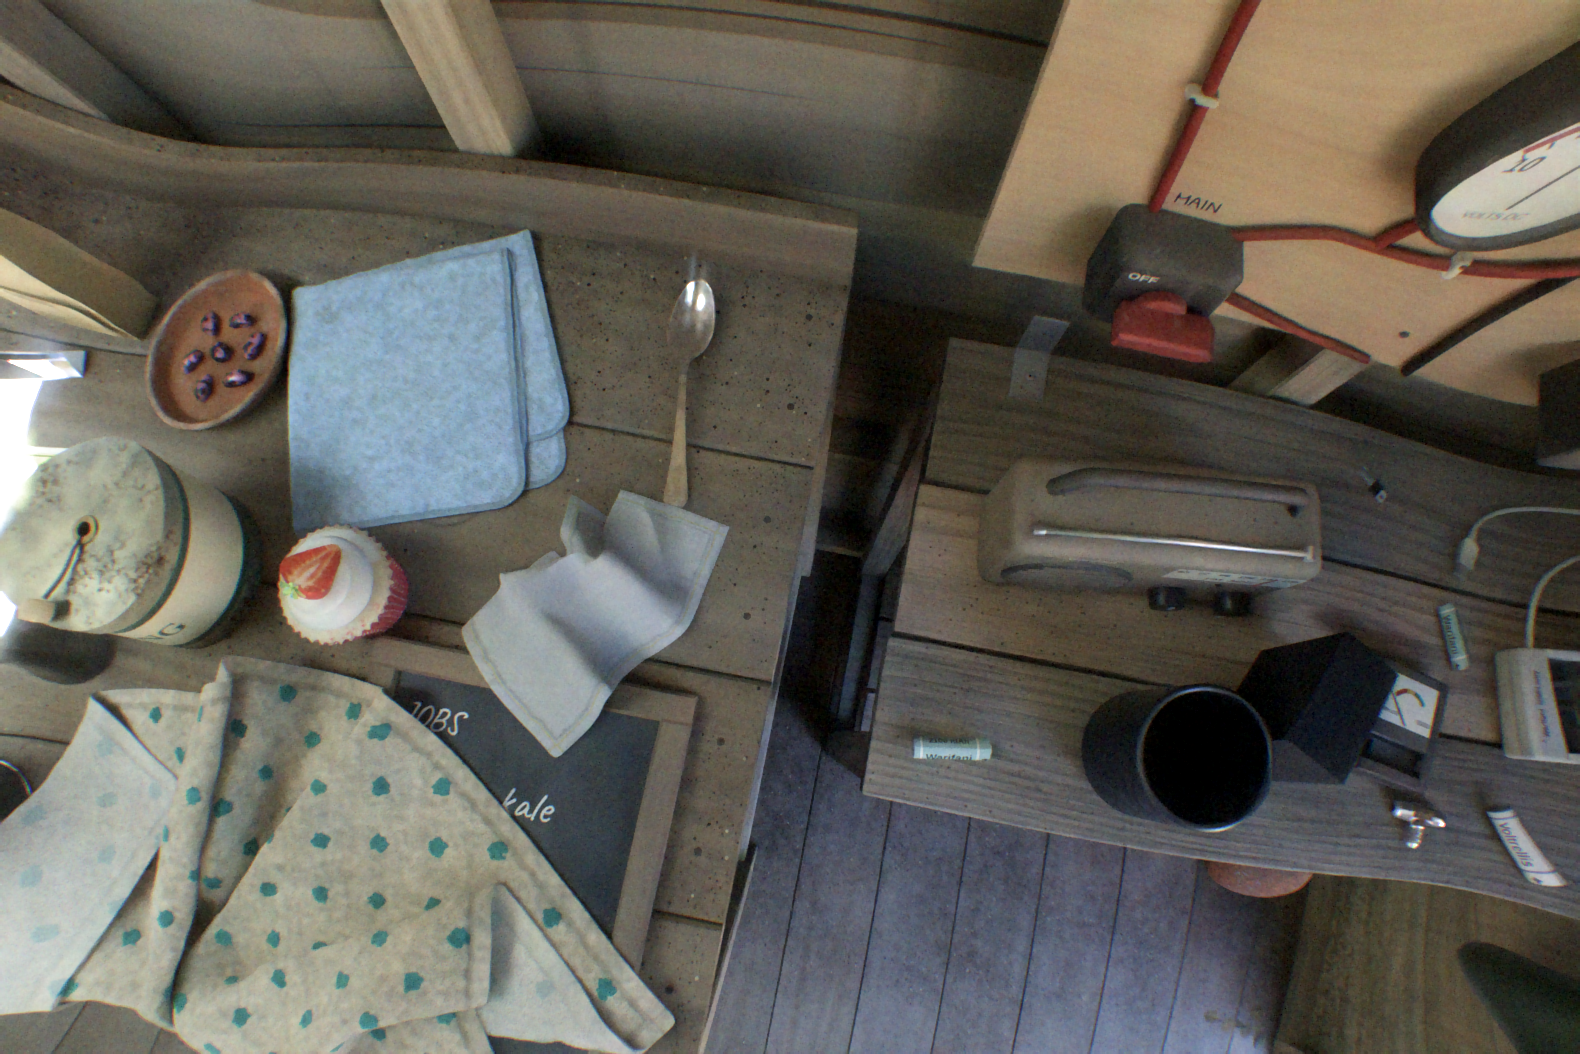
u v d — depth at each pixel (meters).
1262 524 0.453
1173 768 0.522
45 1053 1.212
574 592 0.472
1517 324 0.403
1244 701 0.443
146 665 0.483
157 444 0.511
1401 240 0.364
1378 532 0.560
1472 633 0.546
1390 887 1.087
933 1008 1.232
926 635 0.547
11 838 0.436
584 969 0.441
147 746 0.470
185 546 0.413
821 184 0.518
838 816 1.286
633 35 0.418
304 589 0.414
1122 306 0.422
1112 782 0.478
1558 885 0.499
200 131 0.541
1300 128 0.317
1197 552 0.451
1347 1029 1.093
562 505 0.502
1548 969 0.721
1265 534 0.452
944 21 0.374
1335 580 0.554
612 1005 0.435
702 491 0.504
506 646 0.475
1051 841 1.278
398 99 0.491
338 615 0.438
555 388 0.512
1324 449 0.572
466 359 0.512
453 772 0.461
